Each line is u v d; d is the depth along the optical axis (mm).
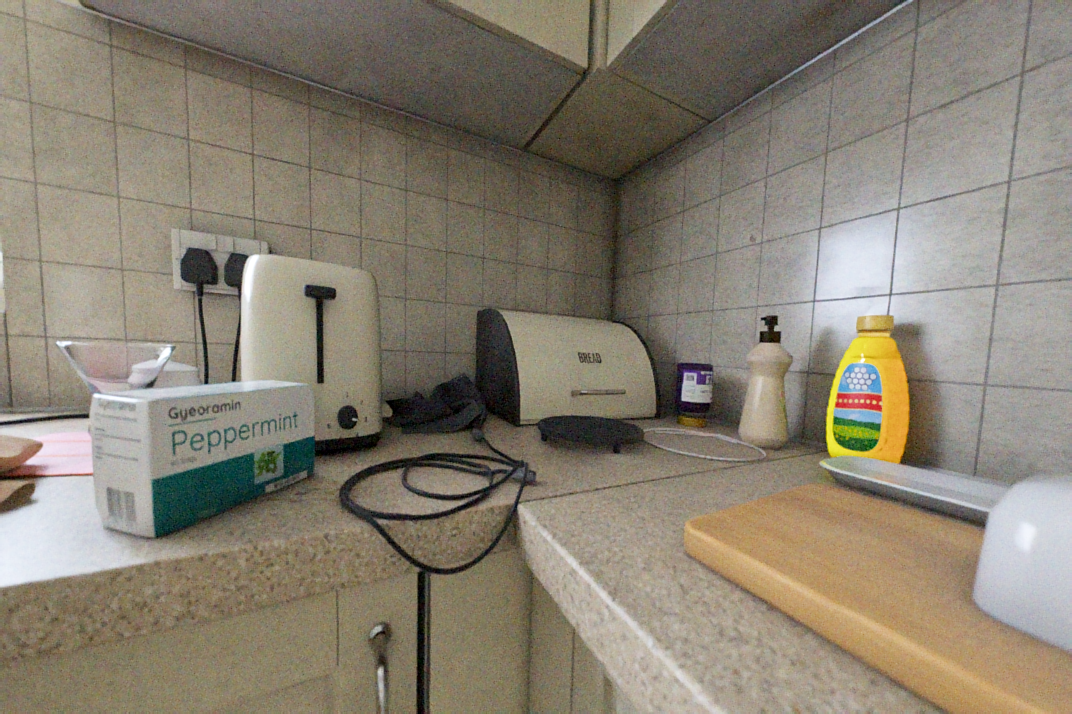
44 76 578
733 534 246
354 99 773
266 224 721
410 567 295
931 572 211
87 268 615
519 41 620
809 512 288
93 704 244
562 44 646
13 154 569
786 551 227
